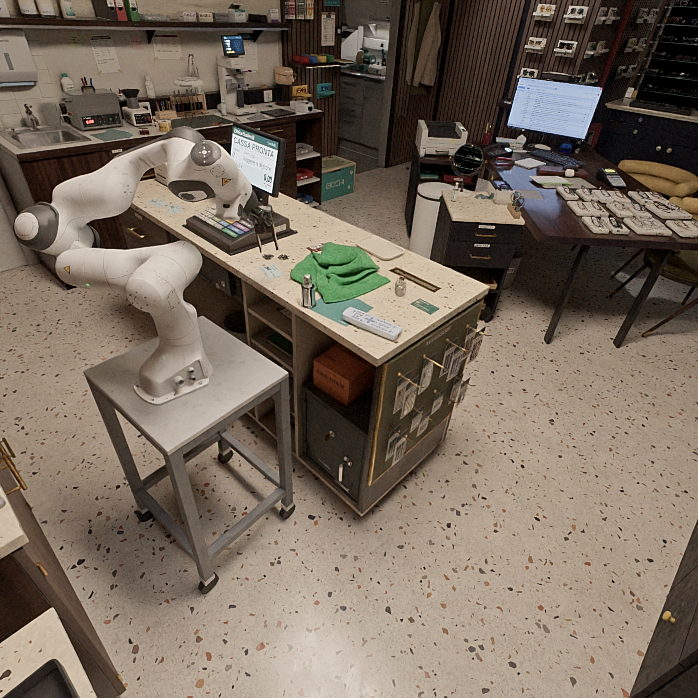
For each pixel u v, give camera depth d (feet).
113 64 10.298
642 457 7.325
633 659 5.072
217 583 5.436
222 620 5.130
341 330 4.475
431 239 11.447
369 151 19.713
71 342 8.803
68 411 7.426
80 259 3.798
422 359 4.860
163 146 3.787
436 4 15.829
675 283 12.048
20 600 2.927
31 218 3.668
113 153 9.400
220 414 4.097
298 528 6.032
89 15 9.654
